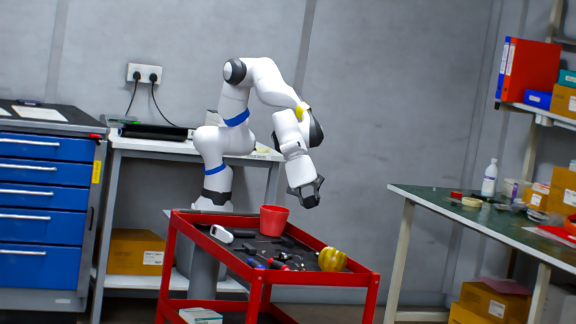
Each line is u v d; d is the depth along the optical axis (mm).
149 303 6410
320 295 6931
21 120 5409
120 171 6305
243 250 4257
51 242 5575
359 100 6795
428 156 7051
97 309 5760
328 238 6887
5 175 5424
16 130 5426
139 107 6279
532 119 6550
